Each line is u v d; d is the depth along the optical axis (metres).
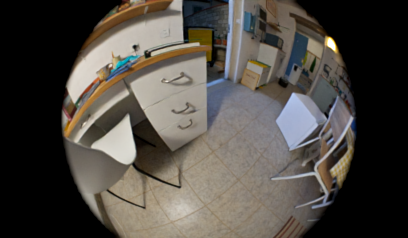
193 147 0.832
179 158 0.758
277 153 0.762
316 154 0.447
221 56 2.292
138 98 0.329
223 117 1.066
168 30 0.479
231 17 0.749
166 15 0.352
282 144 0.822
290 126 0.764
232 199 0.536
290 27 0.725
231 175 0.669
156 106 0.422
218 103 1.222
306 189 0.409
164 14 0.333
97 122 0.429
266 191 0.540
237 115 1.089
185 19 2.171
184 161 0.744
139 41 0.405
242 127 0.978
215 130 0.953
